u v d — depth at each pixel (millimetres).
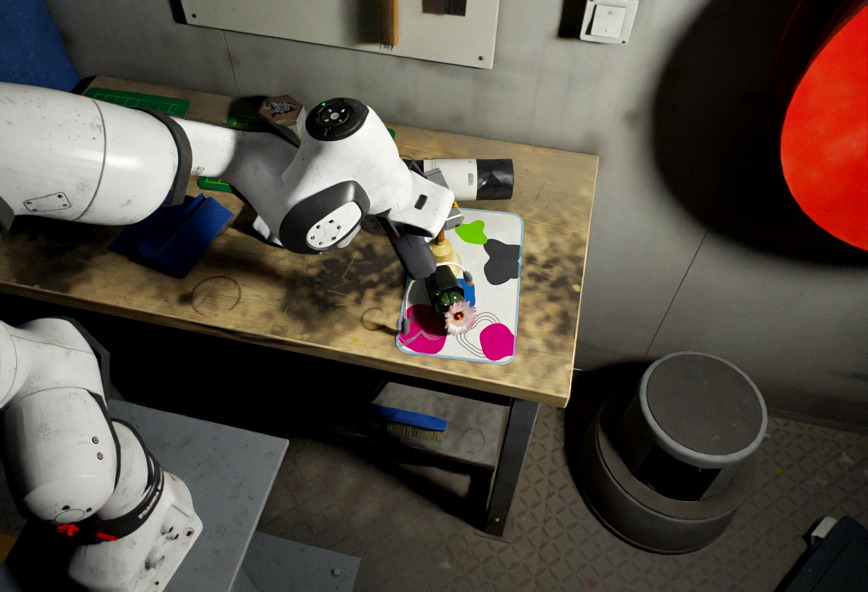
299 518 1896
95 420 789
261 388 1931
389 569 1819
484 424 1873
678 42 1237
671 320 1840
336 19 1334
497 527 1814
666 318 1838
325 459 1995
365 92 1479
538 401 1160
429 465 1985
